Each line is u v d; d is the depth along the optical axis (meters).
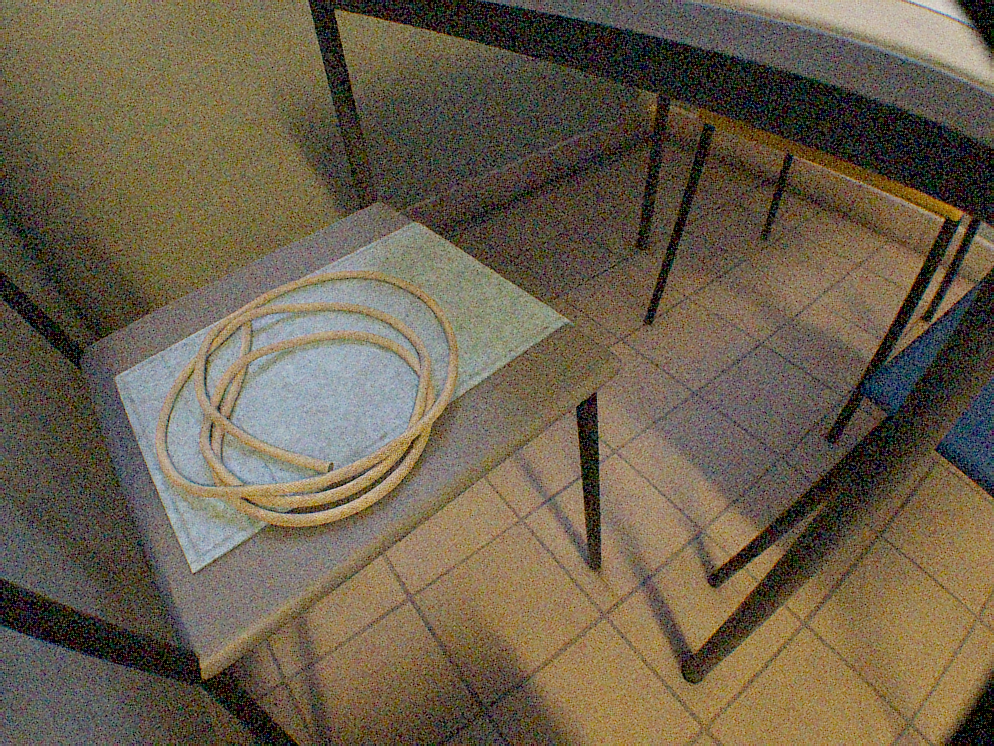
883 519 0.771
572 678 0.679
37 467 0.525
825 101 0.223
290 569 0.351
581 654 0.699
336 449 0.413
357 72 1.066
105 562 0.565
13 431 0.511
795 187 1.403
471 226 1.442
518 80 1.300
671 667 0.674
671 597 0.737
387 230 0.628
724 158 1.550
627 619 0.724
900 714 0.584
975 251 1.075
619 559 0.784
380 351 0.484
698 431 0.923
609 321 1.134
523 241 1.369
